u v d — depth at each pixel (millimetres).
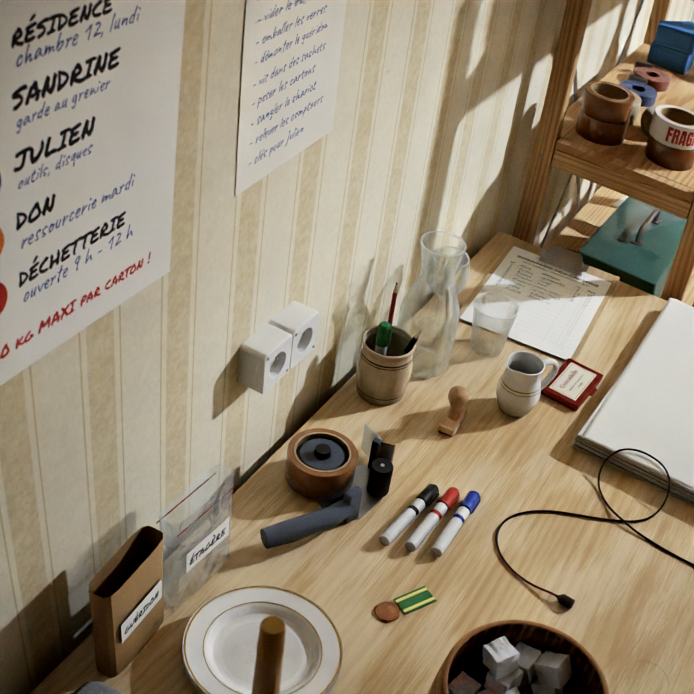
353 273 1596
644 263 2191
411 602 1360
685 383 1759
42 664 1223
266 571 1375
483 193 2013
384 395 1648
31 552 1104
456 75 1632
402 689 1252
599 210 2705
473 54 1659
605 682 1146
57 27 809
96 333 1051
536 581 1414
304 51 1179
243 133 1140
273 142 1207
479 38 1653
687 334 1877
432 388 1715
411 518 1464
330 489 1470
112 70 896
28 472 1040
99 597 1113
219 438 1416
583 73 2321
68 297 981
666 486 1574
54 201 903
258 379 1367
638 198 1999
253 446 1530
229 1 1008
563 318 1910
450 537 1441
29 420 1006
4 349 925
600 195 2773
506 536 1475
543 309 1925
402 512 1470
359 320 1701
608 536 1496
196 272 1180
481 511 1509
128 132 956
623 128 2033
